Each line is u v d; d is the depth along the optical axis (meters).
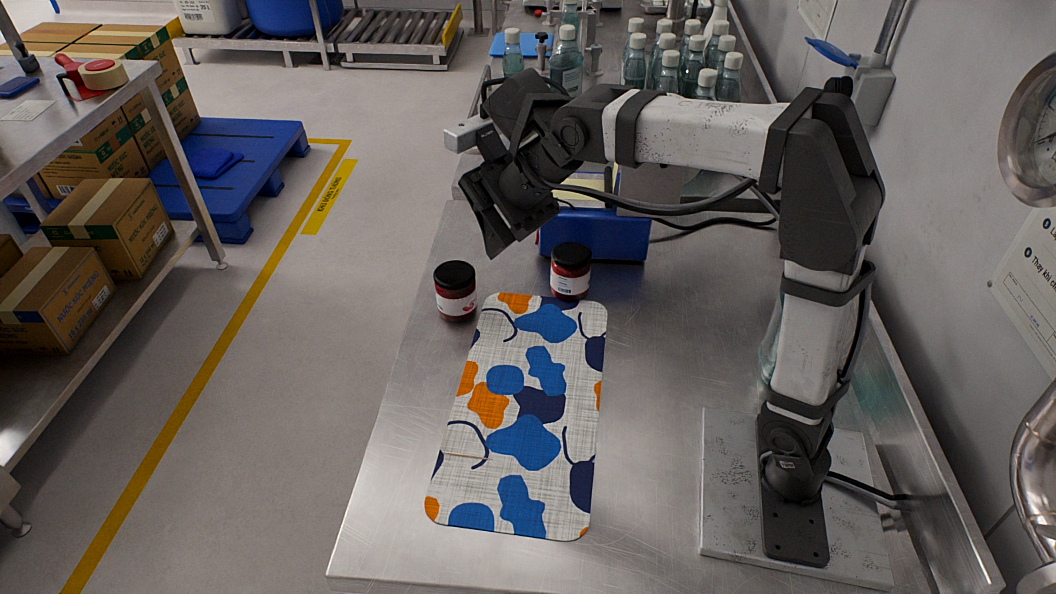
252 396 2.015
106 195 2.101
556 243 1.115
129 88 1.866
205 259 2.533
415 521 0.770
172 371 2.094
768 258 1.147
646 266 1.131
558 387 0.922
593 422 0.876
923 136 0.915
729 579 0.717
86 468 1.822
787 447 0.696
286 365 2.112
